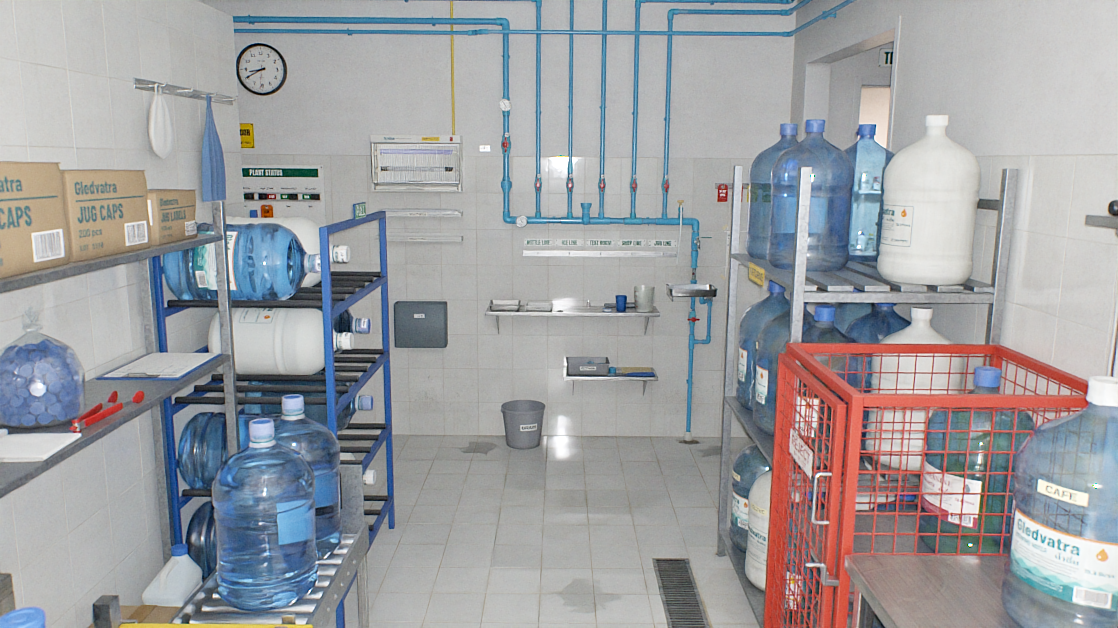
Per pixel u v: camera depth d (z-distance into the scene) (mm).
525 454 4731
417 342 4844
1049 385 2210
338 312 2779
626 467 4542
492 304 4874
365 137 4739
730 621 3024
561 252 4855
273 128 4729
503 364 4977
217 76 3248
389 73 4677
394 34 4639
